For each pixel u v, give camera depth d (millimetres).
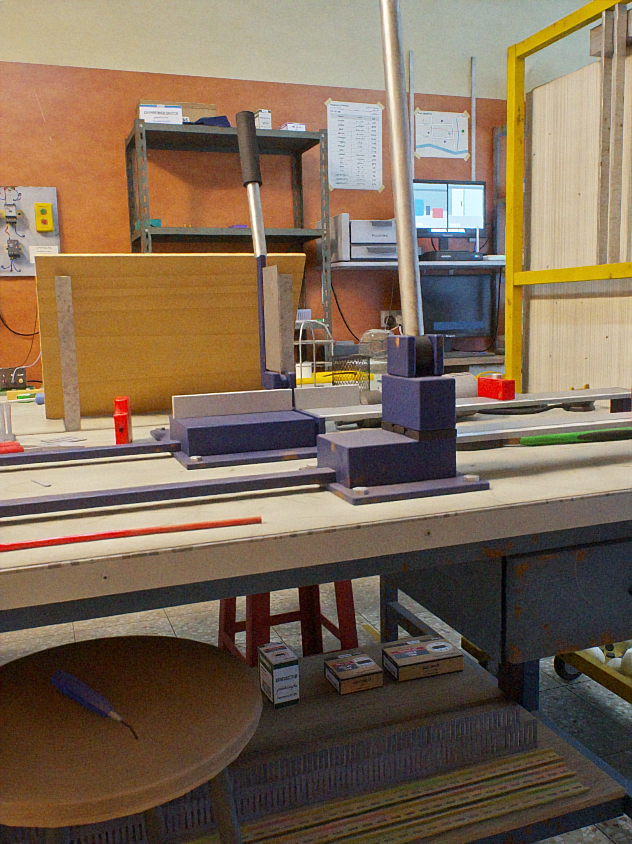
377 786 1320
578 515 746
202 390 1463
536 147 1826
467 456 955
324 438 818
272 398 1077
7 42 3323
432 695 1629
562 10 4221
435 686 1667
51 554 605
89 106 3466
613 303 1622
